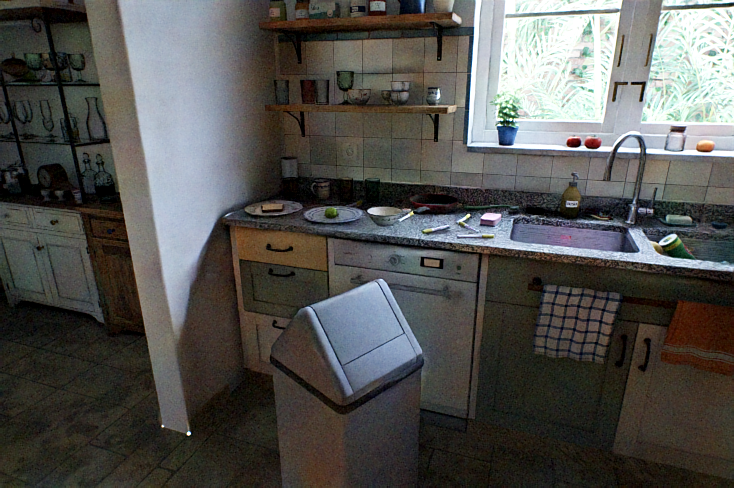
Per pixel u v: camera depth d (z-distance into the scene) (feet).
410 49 6.946
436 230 6.023
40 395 7.543
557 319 5.295
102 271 8.746
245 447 6.440
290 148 8.149
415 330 6.283
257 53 7.268
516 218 6.598
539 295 5.546
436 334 6.192
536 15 6.733
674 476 5.719
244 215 6.793
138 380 7.909
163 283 5.919
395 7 6.855
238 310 7.356
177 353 6.282
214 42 6.307
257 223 6.501
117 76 5.147
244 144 7.204
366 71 7.273
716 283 4.860
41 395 7.543
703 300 4.953
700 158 6.094
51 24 9.115
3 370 8.207
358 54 7.233
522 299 5.634
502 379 6.095
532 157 6.836
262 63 7.425
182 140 5.939
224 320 7.207
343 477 4.423
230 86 6.730
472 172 7.202
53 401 7.396
